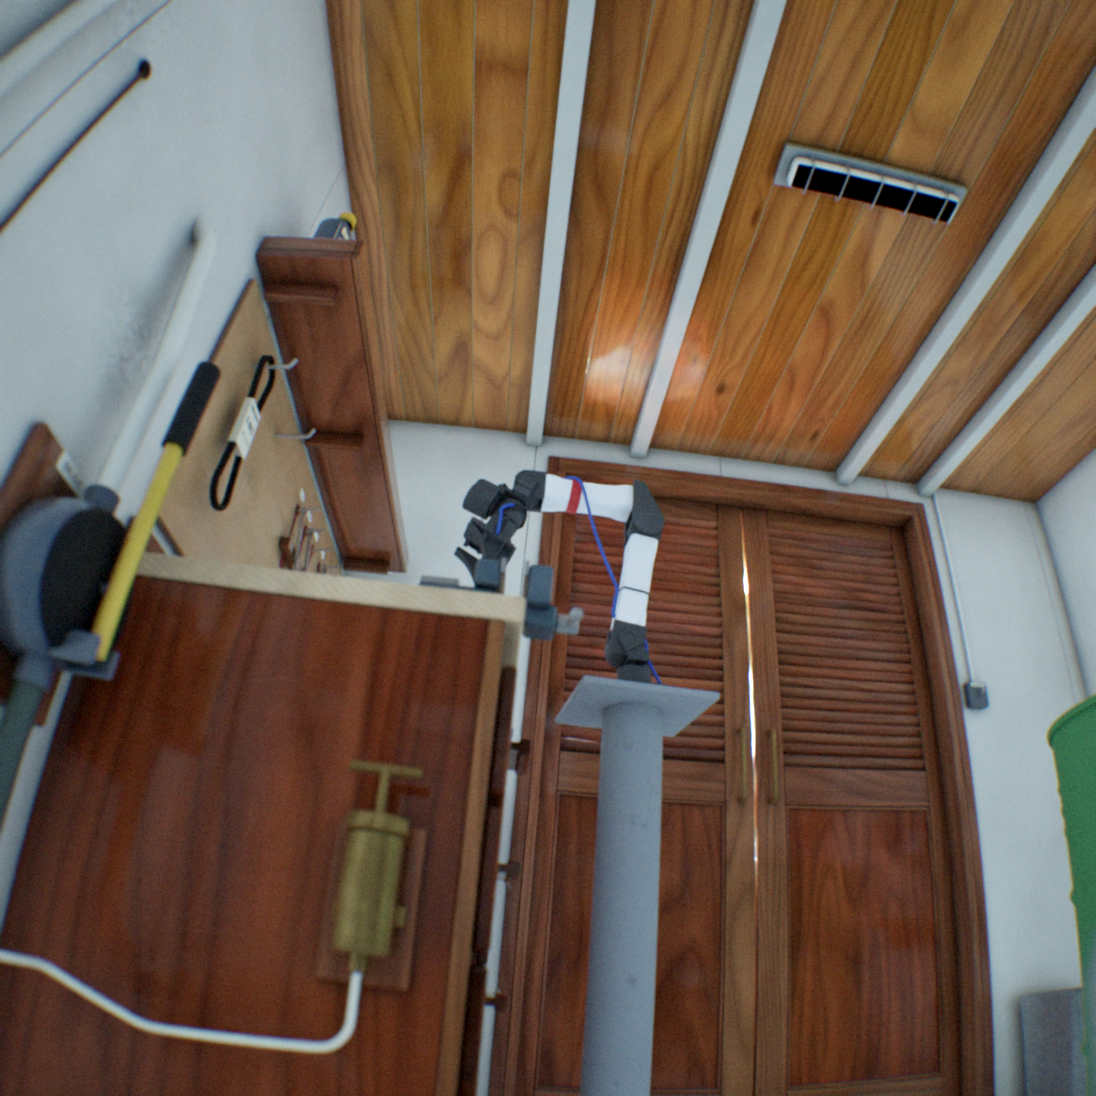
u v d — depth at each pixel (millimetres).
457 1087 644
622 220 1699
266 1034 613
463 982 663
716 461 2506
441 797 759
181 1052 591
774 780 1986
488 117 1473
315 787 750
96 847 683
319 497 1805
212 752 755
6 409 617
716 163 1478
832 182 1467
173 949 643
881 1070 1622
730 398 2245
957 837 1910
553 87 1400
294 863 706
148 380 813
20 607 598
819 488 2490
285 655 823
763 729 2107
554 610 1011
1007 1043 1583
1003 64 1200
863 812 2004
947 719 2079
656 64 1333
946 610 2282
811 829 1970
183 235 921
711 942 1792
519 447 2458
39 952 616
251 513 1313
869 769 2085
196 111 874
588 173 1588
